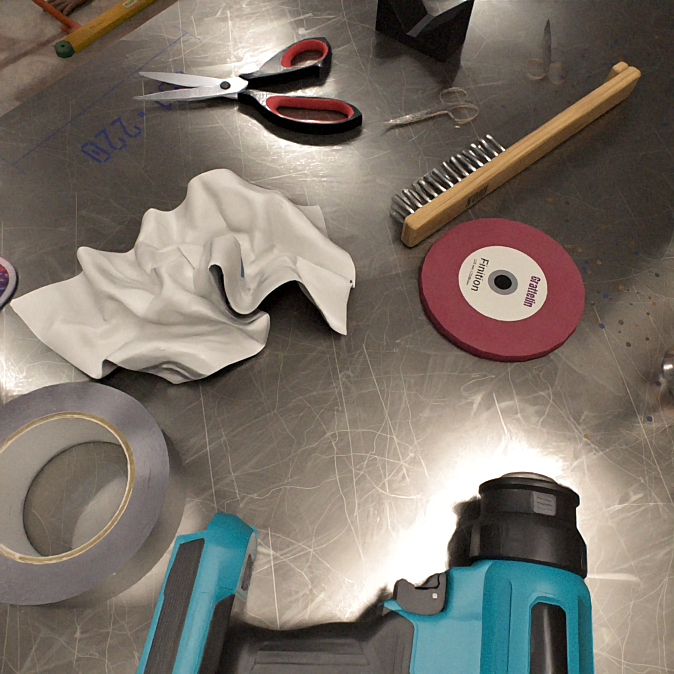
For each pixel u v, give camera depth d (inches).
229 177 16.49
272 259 16.53
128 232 18.20
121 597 13.59
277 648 11.34
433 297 17.14
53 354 16.25
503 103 21.42
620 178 20.00
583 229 18.96
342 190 19.31
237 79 20.94
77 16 75.92
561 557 11.99
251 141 20.11
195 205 16.78
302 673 11.15
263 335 16.10
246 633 11.46
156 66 21.57
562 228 18.94
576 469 15.37
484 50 22.69
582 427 15.90
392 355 16.65
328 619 13.55
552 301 17.23
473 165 19.19
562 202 19.43
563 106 21.47
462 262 17.74
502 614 11.61
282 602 13.67
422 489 14.97
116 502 14.54
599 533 14.66
